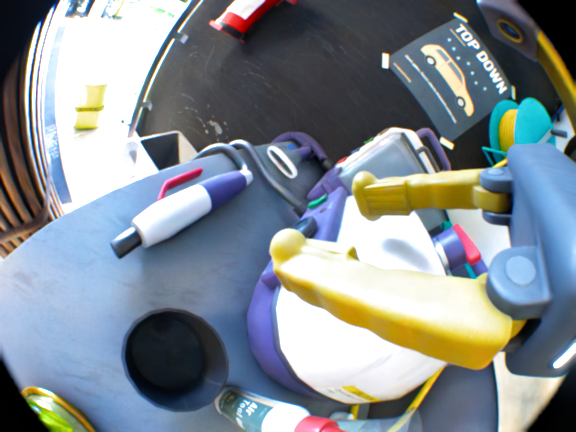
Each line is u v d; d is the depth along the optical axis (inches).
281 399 6.02
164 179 7.98
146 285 5.27
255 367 6.43
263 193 13.66
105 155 31.33
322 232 5.84
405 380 3.48
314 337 4.22
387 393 3.63
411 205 3.72
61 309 2.16
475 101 13.57
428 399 6.29
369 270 1.98
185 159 35.43
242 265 9.14
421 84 16.86
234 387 5.02
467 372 5.62
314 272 2.48
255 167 14.69
